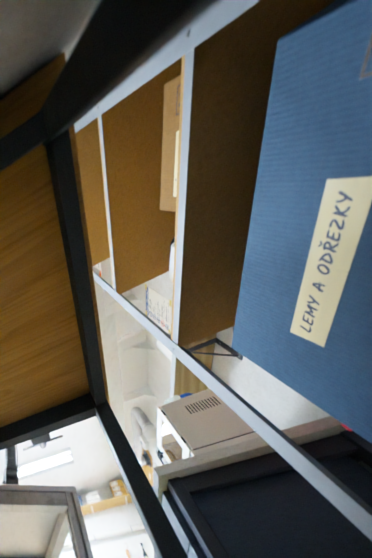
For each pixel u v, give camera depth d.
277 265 0.376
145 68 0.472
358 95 0.247
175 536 0.336
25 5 0.184
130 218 0.850
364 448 0.621
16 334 0.513
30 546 0.866
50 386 0.586
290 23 0.368
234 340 0.506
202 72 0.394
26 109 0.334
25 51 0.255
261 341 0.443
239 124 0.427
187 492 0.726
